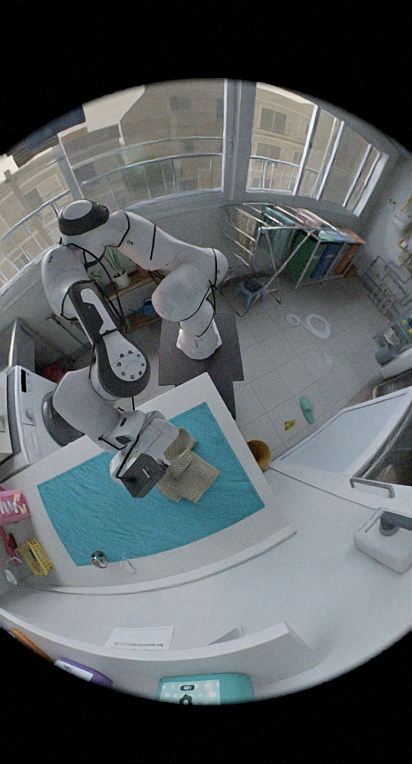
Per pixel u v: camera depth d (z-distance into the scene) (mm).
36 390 792
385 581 86
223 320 756
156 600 283
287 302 1764
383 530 159
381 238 1154
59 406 251
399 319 1178
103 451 508
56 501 446
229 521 451
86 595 291
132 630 154
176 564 406
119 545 417
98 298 262
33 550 317
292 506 552
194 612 219
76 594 283
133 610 237
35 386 793
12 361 687
